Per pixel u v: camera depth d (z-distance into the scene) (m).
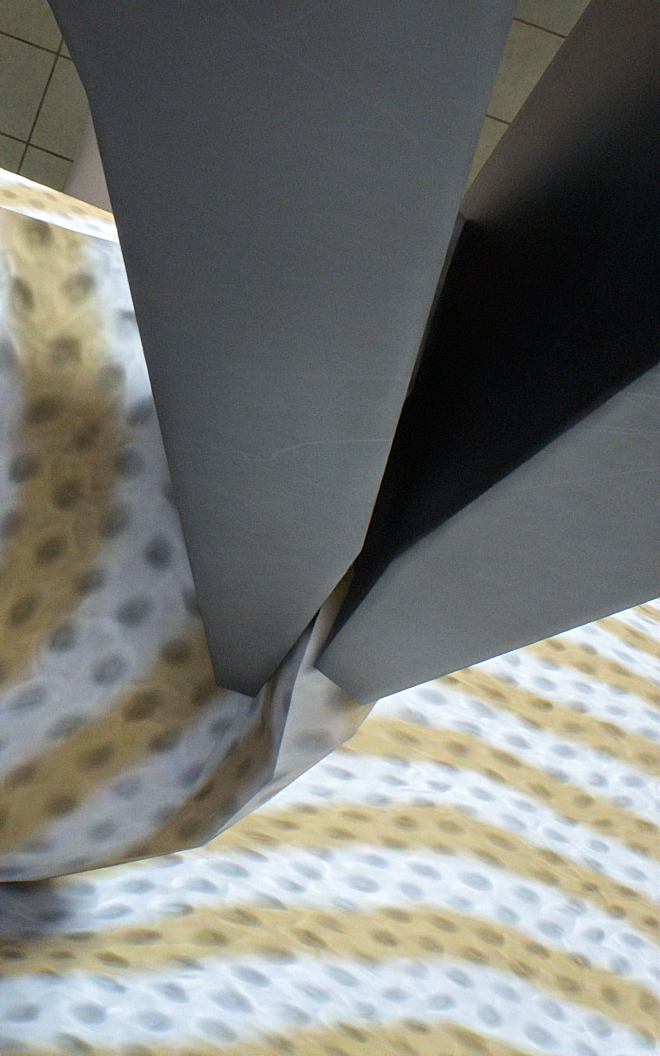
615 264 0.084
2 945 0.108
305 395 0.084
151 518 0.109
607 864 0.130
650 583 0.088
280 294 0.079
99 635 0.108
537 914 0.124
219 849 0.120
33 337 0.107
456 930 0.120
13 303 0.107
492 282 0.096
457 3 0.065
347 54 0.068
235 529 0.094
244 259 0.078
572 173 0.093
